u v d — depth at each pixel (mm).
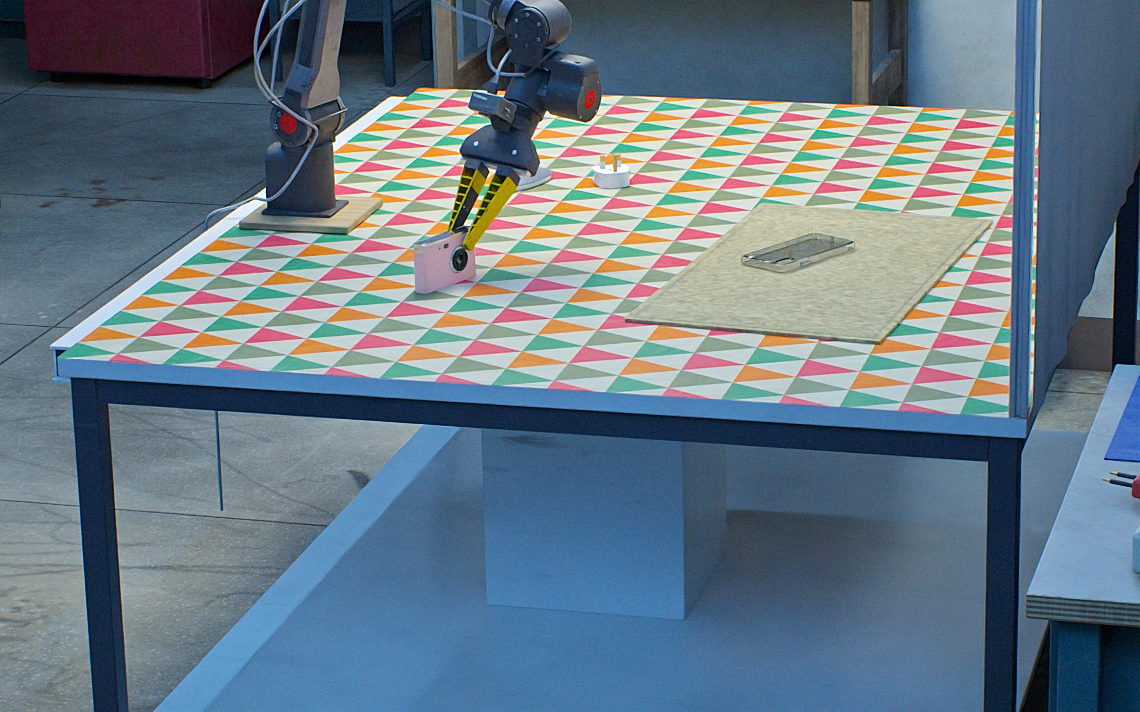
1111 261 5818
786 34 5858
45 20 8205
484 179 4026
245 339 3783
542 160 4553
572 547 4213
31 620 4865
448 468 4779
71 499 5363
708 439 3563
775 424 3538
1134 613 2705
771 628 4171
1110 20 3990
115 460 5542
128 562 5084
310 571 4398
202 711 3962
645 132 4695
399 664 4087
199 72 8132
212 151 7597
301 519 5249
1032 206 3395
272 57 8259
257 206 4363
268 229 4232
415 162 4558
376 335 3786
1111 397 3210
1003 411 3475
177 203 7154
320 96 4221
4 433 5691
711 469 4307
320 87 4213
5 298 6484
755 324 3779
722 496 4385
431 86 8188
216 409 3710
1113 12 4008
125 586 4987
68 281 6589
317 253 4125
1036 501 4591
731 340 3736
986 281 3939
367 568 4403
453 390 3615
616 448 4156
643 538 4183
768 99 5903
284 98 4211
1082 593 2724
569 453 4175
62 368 3734
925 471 4720
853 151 4561
